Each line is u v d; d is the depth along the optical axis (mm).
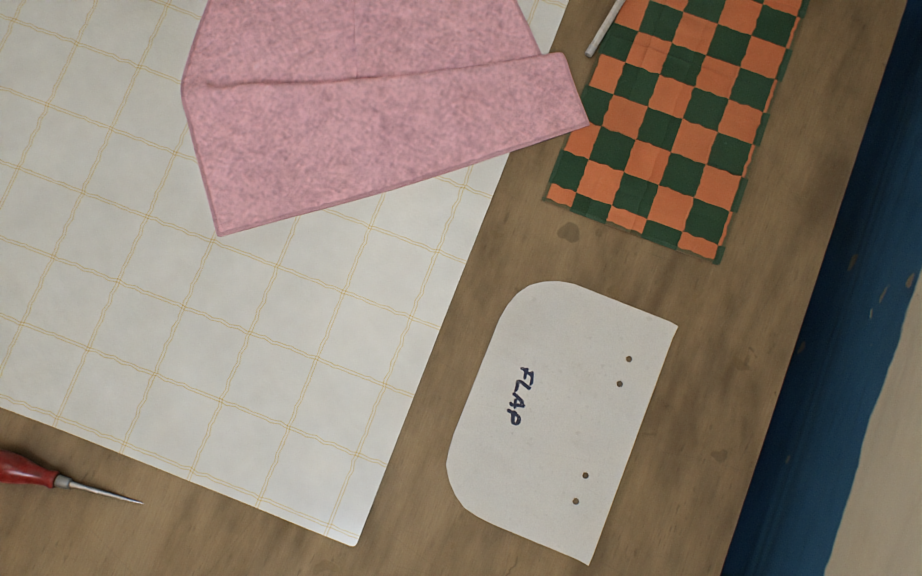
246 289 772
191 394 759
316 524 742
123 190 787
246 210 781
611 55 803
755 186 784
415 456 751
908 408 626
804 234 778
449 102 786
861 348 742
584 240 778
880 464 636
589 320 766
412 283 772
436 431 754
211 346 765
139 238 780
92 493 748
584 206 782
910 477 589
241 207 781
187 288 773
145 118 797
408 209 782
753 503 854
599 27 808
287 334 766
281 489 746
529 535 739
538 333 764
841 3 810
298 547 740
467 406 755
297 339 765
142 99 799
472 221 780
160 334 767
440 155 787
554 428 752
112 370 762
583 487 744
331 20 807
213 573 737
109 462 752
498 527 741
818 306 880
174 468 750
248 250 778
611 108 795
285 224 781
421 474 748
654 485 746
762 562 780
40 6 813
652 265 774
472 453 749
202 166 787
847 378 747
